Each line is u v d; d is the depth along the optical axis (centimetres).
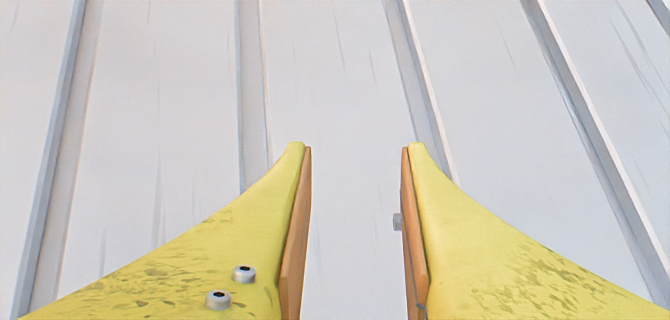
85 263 28.9
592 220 33.4
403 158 19.5
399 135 35.6
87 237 29.7
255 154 35.6
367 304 29.1
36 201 30.7
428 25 41.8
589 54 41.7
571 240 32.5
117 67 36.5
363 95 37.3
